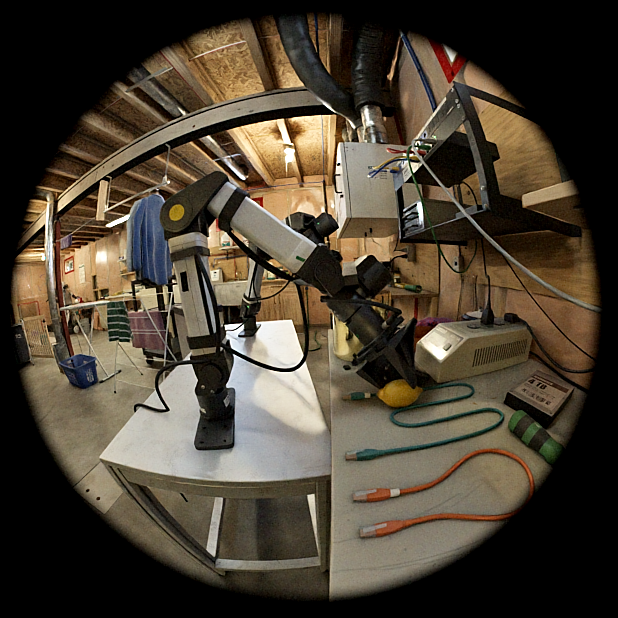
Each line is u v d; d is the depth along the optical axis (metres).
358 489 0.178
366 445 0.248
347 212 1.006
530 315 0.398
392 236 1.746
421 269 1.177
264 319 3.364
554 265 0.284
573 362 0.229
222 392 0.361
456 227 0.428
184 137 1.221
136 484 0.235
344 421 0.306
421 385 0.376
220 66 0.852
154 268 1.396
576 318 0.232
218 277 3.514
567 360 0.248
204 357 0.330
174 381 0.515
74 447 0.687
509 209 0.234
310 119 1.770
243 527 0.565
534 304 0.379
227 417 0.363
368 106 0.889
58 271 1.600
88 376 1.488
